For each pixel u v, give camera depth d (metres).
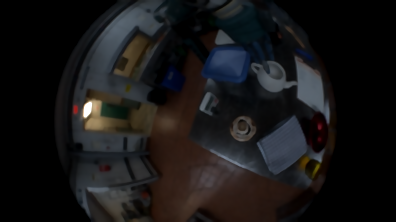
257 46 0.094
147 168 1.838
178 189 1.551
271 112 0.240
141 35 1.059
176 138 1.732
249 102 0.295
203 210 1.118
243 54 0.229
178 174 1.596
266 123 0.249
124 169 1.372
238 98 0.323
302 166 0.110
